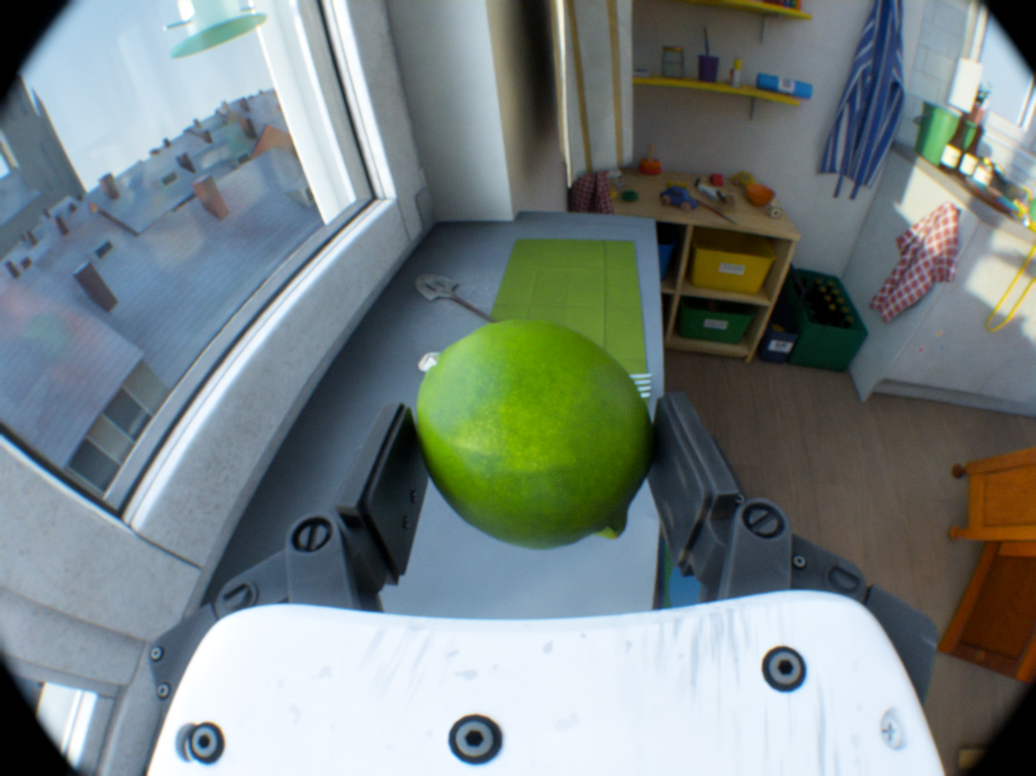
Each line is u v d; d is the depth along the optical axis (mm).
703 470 77
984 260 662
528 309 389
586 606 208
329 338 337
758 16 812
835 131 1004
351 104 326
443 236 515
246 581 62
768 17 792
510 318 382
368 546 75
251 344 259
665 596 932
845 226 1267
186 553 191
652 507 245
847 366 1328
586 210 1074
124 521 162
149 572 160
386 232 401
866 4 616
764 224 1035
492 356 92
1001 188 603
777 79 881
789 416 1261
